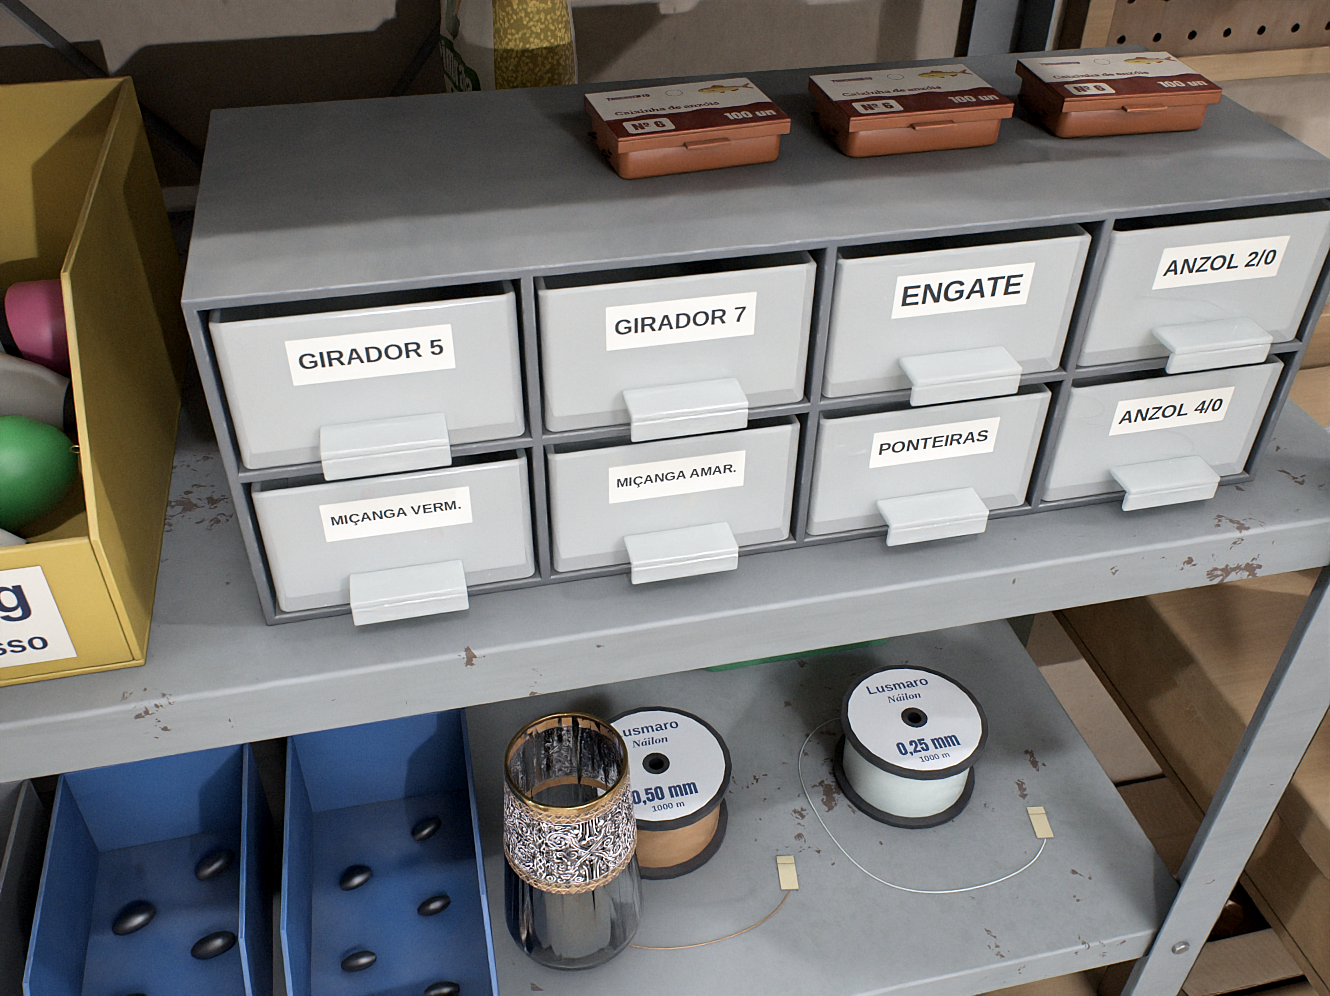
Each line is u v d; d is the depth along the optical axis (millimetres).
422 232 386
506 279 369
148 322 494
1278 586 780
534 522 440
